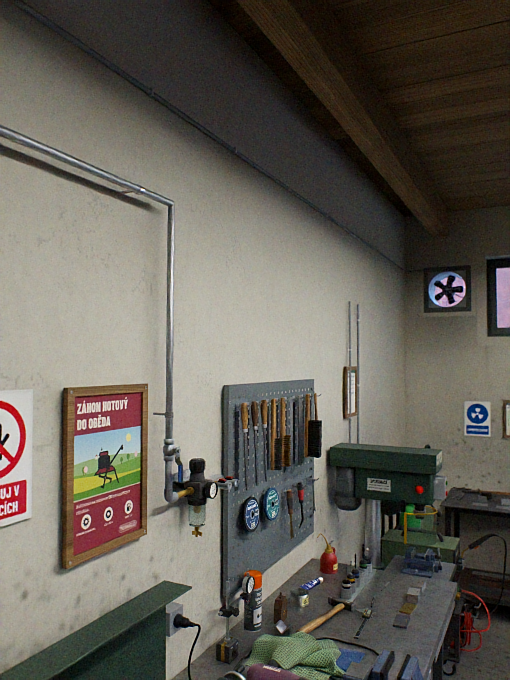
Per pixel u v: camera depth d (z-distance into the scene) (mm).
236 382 2054
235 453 1975
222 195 1976
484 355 4429
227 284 2002
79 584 1334
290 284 2517
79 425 1319
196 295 1818
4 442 1135
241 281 2097
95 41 1402
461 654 3419
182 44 1757
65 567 1265
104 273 1429
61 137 1299
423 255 4675
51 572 1257
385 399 4086
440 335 4591
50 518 1258
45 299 1254
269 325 2314
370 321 3734
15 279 1181
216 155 1941
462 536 4458
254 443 2109
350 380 3228
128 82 1518
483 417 4405
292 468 2353
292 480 2433
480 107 2693
